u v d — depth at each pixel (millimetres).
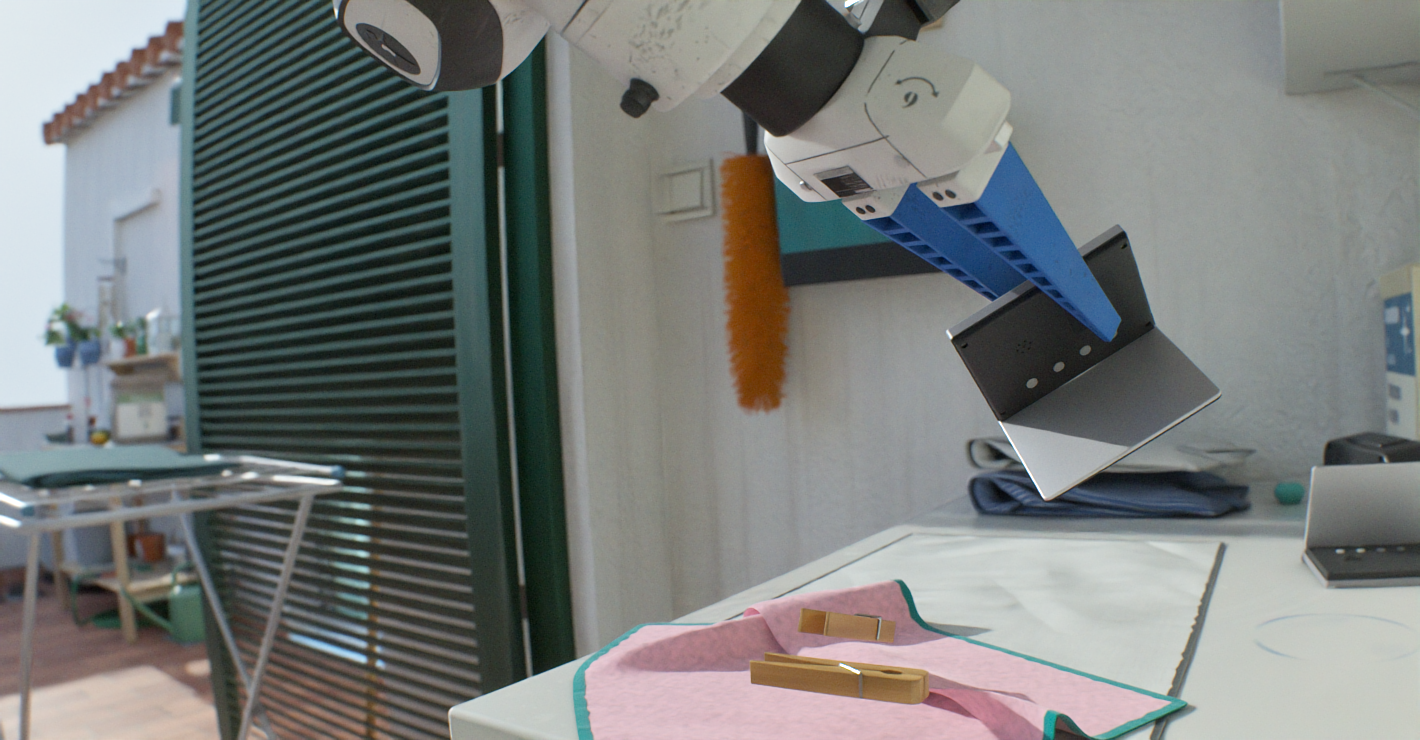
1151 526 738
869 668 351
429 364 1328
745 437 1285
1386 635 396
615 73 315
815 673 355
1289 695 346
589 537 1228
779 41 304
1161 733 330
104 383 4849
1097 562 627
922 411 1139
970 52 1080
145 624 3862
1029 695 385
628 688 434
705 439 1323
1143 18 959
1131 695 369
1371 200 833
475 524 1260
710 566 1327
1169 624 466
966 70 290
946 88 290
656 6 281
